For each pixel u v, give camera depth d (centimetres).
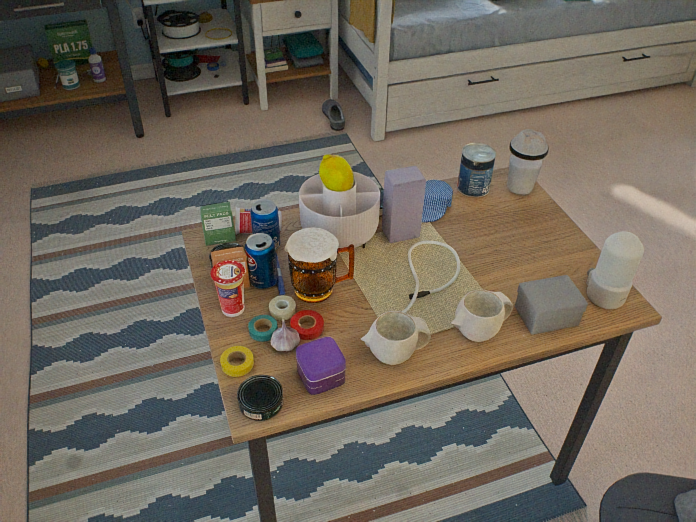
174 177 308.3
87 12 349.2
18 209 290.1
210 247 159.2
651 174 316.3
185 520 185.7
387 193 154.2
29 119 346.8
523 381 224.1
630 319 143.4
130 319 242.0
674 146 335.2
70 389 218.5
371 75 321.7
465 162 170.3
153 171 311.7
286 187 303.6
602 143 336.1
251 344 137.0
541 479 196.6
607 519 142.6
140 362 227.4
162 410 213.0
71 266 262.6
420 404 216.1
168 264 264.2
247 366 130.5
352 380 130.5
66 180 306.5
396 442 205.4
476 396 218.7
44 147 327.0
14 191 299.8
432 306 145.3
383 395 128.0
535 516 187.9
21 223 282.9
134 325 239.8
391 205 153.2
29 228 280.5
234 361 133.6
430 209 170.4
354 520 186.5
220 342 137.2
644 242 278.8
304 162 318.6
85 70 342.2
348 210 155.0
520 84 342.7
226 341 137.5
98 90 326.4
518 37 326.3
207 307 144.6
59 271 260.4
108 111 353.5
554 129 345.5
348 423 210.4
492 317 131.1
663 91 378.8
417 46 311.6
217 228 156.8
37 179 306.9
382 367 133.0
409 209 155.3
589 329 141.2
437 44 314.1
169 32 334.4
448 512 188.6
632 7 337.4
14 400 215.4
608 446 205.6
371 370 132.4
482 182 172.4
